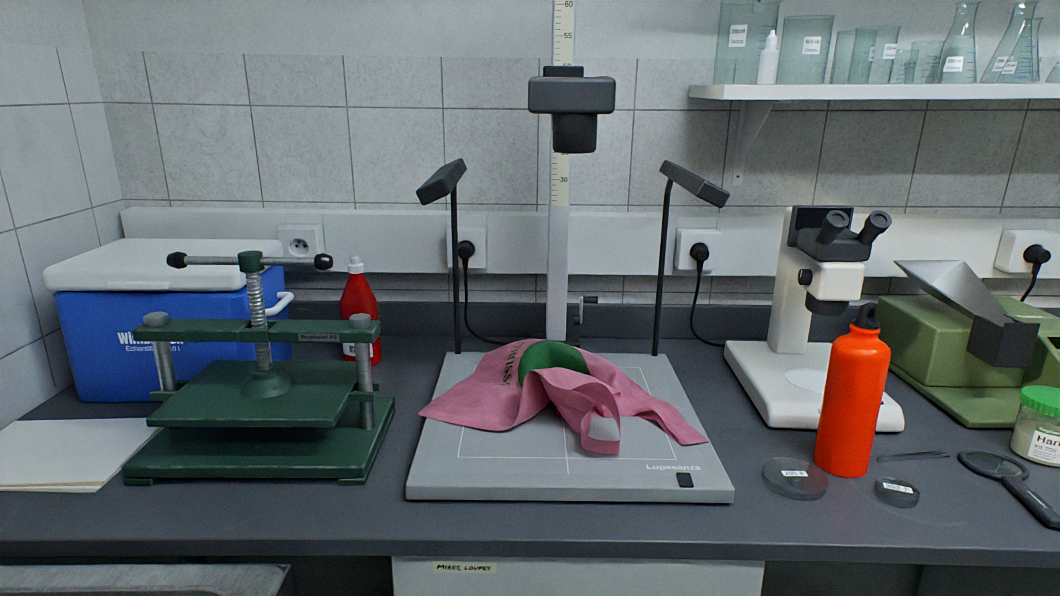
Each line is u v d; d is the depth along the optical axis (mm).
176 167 1381
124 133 1359
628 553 821
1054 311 1436
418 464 920
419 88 1327
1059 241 1374
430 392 1198
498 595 868
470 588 864
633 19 1284
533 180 1386
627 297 1470
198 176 1387
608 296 1469
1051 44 1298
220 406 931
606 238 1375
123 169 1383
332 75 1320
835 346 925
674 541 816
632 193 1394
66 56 1239
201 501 887
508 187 1391
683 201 1399
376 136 1358
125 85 1329
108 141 1358
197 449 952
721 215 1377
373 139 1360
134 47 1306
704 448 967
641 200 1399
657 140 1358
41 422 1074
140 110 1344
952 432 1082
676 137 1356
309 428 1010
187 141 1364
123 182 1392
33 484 915
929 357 1181
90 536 821
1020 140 1357
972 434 1077
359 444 966
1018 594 1354
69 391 1196
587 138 923
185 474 914
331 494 902
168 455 937
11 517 857
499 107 1338
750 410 1144
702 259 1315
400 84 1325
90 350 1118
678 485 878
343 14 1283
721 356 1370
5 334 1101
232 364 1069
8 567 766
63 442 1015
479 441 979
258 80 1324
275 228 1371
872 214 1007
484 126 1350
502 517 856
